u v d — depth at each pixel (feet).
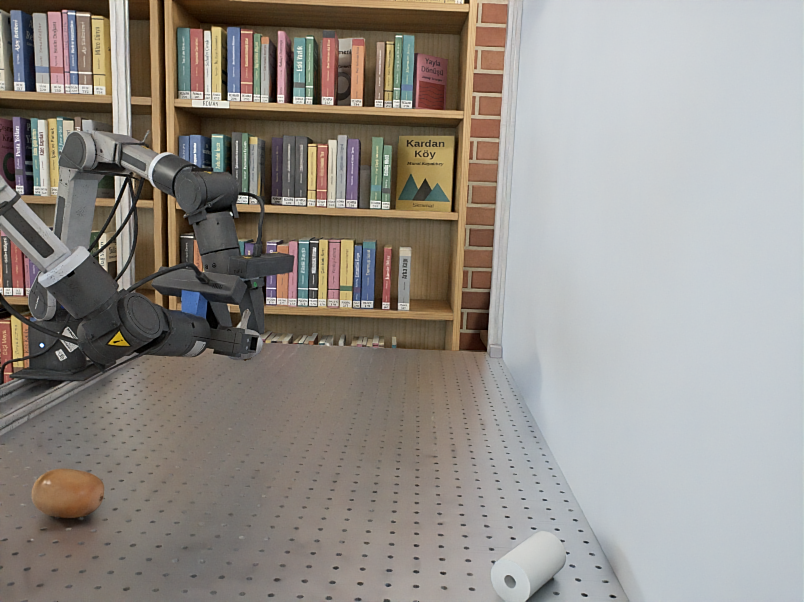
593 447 2.531
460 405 3.975
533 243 4.034
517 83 5.011
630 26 2.298
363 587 2.082
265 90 6.794
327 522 2.486
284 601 1.995
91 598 1.977
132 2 6.802
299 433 3.402
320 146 6.872
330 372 4.605
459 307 7.060
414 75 7.182
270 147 7.720
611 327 2.364
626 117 2.296
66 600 1.964
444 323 8.051
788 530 1.223
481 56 7.636
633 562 2.040
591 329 2.629
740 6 1.498
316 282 7.100
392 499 2.696
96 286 2.436
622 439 2.191
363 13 6.839
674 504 1.745
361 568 2.193
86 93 6.760
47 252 2.360
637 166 2.156
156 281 2.991
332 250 7.069
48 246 2.359
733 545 1.424
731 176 1.503
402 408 3.874
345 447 3.236
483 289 8.041
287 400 3.940
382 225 7.868
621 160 2.331
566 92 3.283
